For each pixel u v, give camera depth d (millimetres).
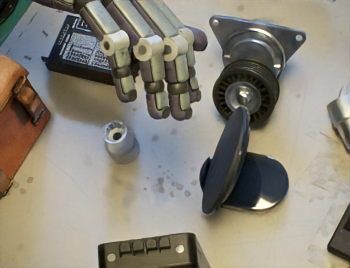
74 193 754
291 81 765
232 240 710
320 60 769
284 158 734
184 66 526
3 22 1500
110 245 563
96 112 786
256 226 712
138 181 748
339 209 706
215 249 710
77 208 747
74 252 730
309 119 746
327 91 755
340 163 723
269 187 710
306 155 732
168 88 530
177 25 540
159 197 739
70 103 795
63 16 840
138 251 562
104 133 724
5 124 715
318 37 780
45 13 845
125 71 499
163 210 733
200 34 559
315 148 733
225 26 728
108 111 784
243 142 641
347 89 752
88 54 780
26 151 773
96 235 733
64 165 768
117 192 747
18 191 764
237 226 715
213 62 787
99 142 772
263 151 740
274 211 715
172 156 753
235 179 652
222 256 706
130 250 560
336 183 716
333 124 740
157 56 508
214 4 815
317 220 705
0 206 761
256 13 803
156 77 508
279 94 762
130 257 557
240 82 715
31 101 718
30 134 767
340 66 763
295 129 744
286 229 706
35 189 762
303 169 727
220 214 722
